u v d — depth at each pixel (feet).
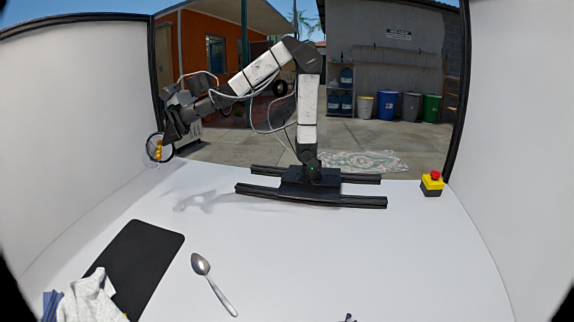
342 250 1.364
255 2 11.884
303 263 1.271
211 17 13.415
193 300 0.887
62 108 1.080
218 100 1.650
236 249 1.383
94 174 1.567
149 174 2.387
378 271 1.126
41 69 0.680
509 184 0.895
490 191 1.144
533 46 0.536
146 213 1.634
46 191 0.789
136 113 2.294
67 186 1.123
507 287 0.484
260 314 0.867
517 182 0.797
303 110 1.804
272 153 8.599
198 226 1.587
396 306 0.822
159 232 1.419
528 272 0.345
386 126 11.801
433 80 12.616
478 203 1.297
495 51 1.048
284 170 2.407
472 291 0.675
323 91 26.358
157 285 0.910
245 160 7.994
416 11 11.132
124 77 1.995
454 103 12.767
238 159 8.079
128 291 0.755
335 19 12.647
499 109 1.097
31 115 0.624
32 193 0.565
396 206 1.789
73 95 1.223
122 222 1.419
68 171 1.166
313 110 1.810
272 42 21.443
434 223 1.458
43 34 0.564
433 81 12.642
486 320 0.381
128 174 2.151
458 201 1.657
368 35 12.605
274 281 1.120
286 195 1.905
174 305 0.806
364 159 7.743
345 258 1.286
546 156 0.500
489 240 0.970
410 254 1.207
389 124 12.186
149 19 2.115
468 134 1.637
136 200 1.802
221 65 19.694
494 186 1.098
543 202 0.454
